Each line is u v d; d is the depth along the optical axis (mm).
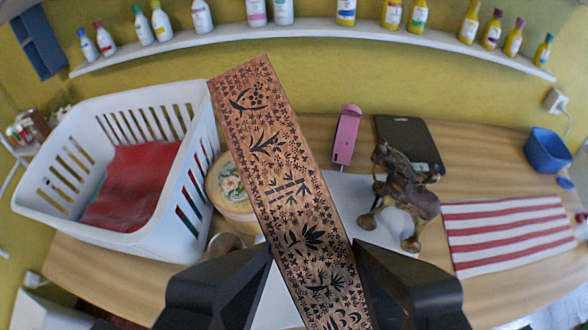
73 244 453
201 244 425
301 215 129
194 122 358
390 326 79
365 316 118
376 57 520
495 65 449
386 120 621
